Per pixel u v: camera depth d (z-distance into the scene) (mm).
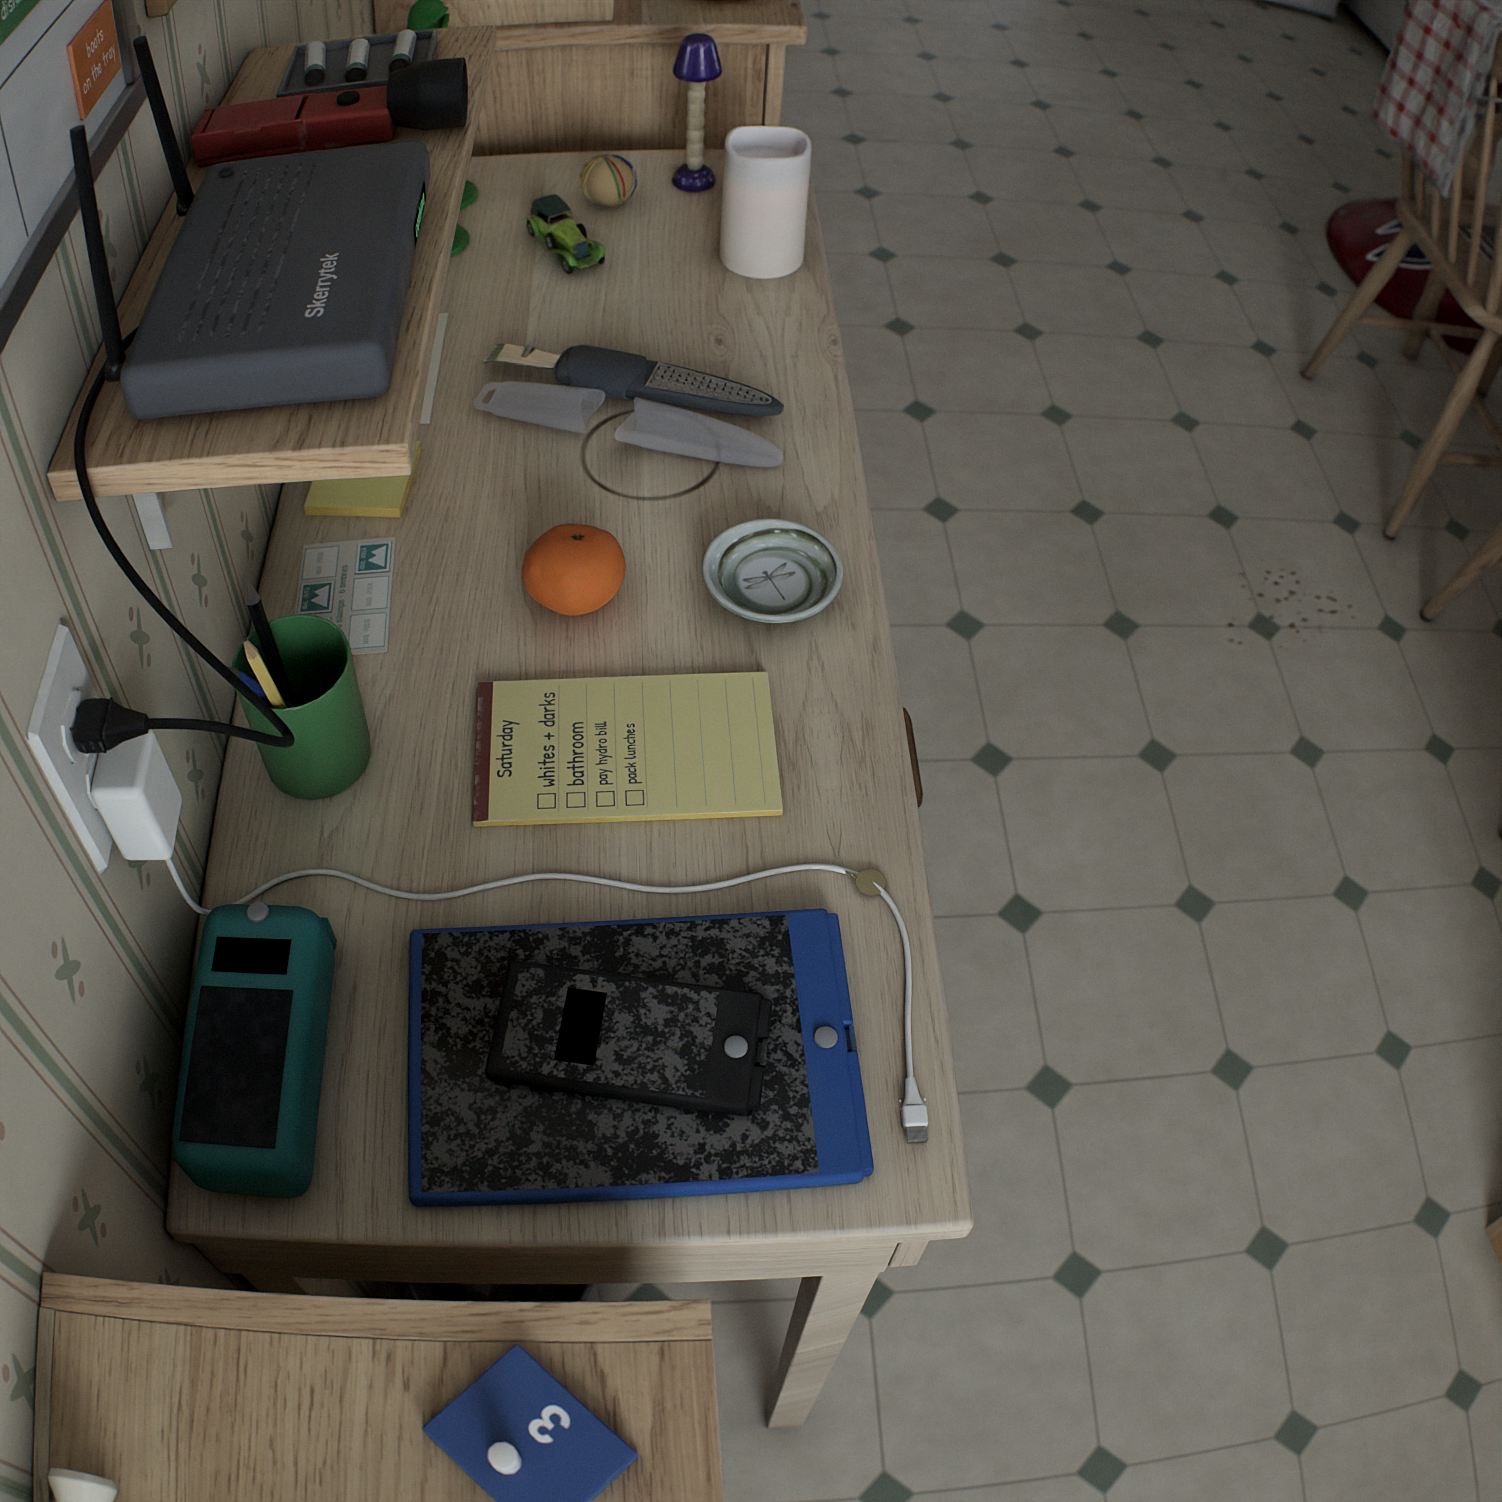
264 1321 543
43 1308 531
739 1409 1362
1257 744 1907
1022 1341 1416
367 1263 789
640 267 1244
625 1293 1432
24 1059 559
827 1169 754
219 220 660
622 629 987
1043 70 3105
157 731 775
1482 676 2013
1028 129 2900
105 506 682
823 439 1113
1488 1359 1386
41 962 589
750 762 919
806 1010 811
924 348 2374
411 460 621
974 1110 1578
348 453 608
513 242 1265
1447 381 2471
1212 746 1900
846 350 2357
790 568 1016
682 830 893
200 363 590
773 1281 1449
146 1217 695
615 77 1384
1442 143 1692
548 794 897
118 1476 490
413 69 746
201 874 855
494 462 1081
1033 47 3188
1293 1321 1427
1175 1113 1581
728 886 871
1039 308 2471
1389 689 1983
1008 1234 1490
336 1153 754
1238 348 2453
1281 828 1825
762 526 1023
